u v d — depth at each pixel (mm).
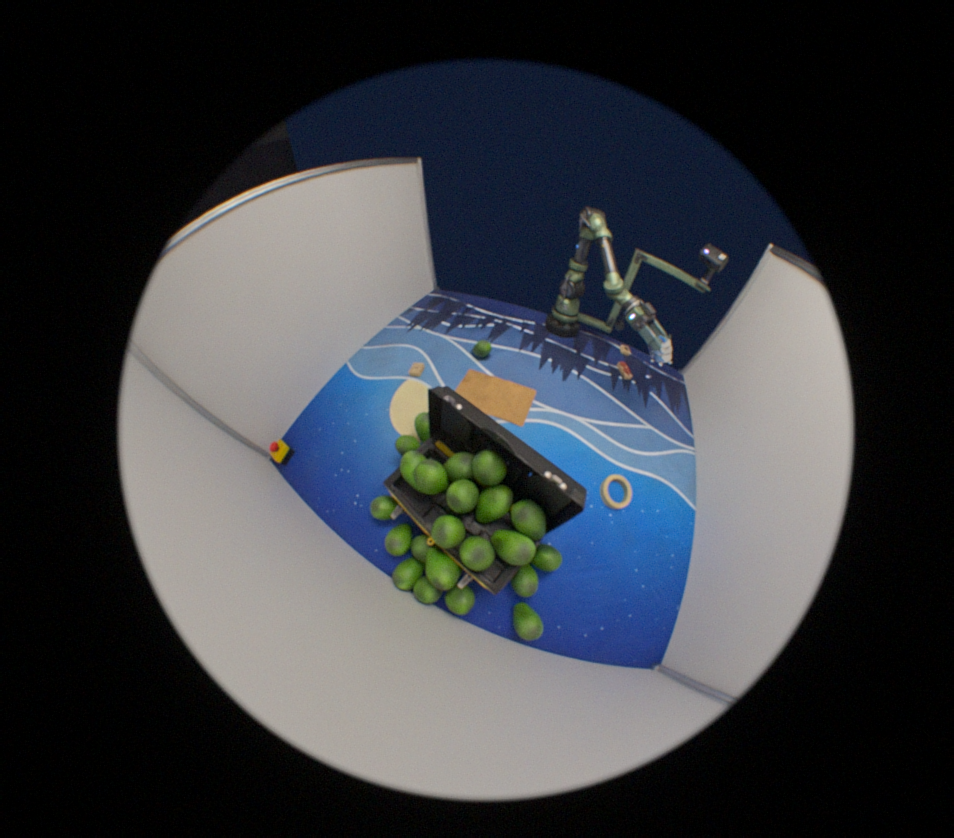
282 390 588
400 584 388
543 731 98
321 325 642
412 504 479
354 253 600
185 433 185
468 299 1086
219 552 112
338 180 343
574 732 93
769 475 257
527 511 365
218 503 173
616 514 529
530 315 1003
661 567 436
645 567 443
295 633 113
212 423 341
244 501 248
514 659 283
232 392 399
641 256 522
